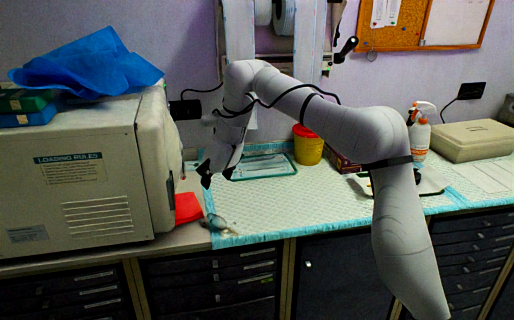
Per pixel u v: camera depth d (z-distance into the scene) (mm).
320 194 1252
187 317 1166
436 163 1472
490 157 1512
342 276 1240
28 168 802
